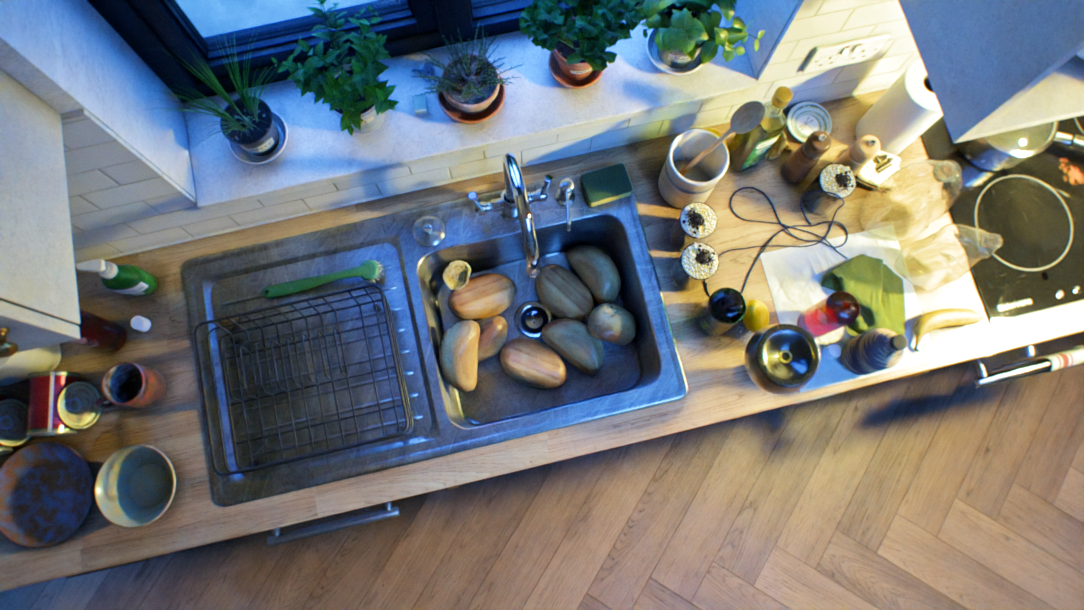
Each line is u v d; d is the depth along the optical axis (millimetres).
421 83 1488
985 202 1612
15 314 867
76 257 1544
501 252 1686
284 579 2299
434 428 1506
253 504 1472
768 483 2370
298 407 1518
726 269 1582
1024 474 2378
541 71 1494
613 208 1608
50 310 937
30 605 2277
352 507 1472
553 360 1639
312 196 1533
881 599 2293
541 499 2357
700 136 1505
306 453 1498
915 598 2294
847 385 1529
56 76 1008
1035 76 883
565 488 2364
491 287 1665
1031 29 872
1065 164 1633
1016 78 914
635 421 1511
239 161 1450
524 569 2310
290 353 1541
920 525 2343
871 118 1573
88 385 1492
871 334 1420
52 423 1427
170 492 1454
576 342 1623
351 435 1506
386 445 1501
